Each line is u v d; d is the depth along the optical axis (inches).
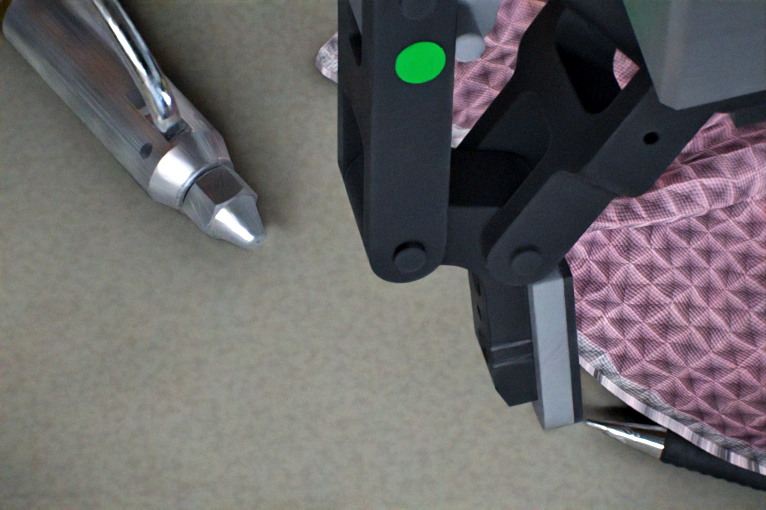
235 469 19.87
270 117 21.87
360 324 20.70
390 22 12.32
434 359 20.54
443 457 20.03
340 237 21.18
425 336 20.67
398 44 12.44
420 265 13.52
